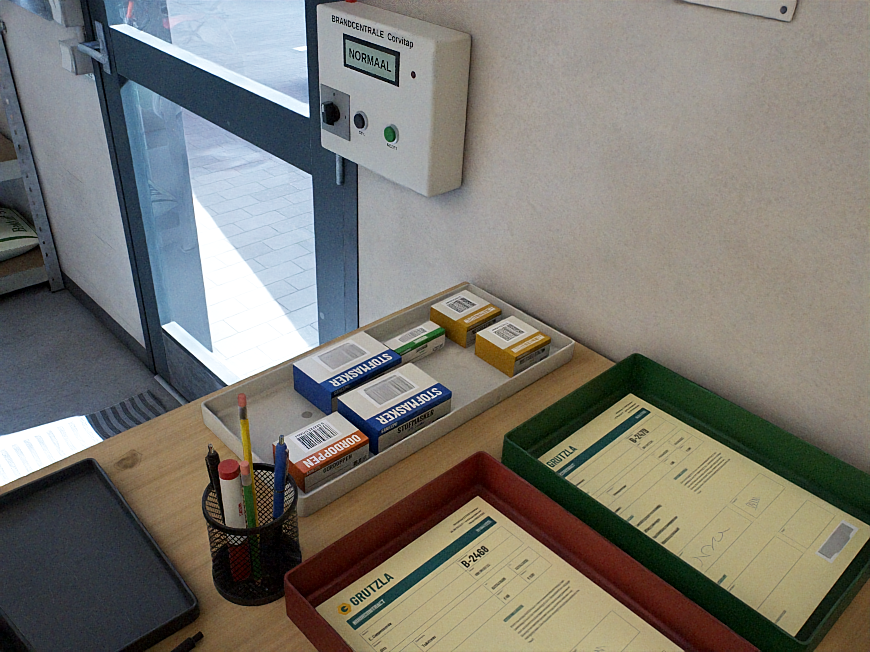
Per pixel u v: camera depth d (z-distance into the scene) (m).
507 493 0.816
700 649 0.687
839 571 0.771
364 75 1.143
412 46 1.048
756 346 0.906
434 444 0.903
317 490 0.793
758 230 0.856
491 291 1.207
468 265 1.226
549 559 0.763
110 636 0.677
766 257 0.859
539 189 1.065
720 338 0.937
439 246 1.262
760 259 0.865
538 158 1.047
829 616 0.672
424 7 1.106
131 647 0.654
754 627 0.677
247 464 0.614
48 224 2.804
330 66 1.194
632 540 0.751
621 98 0.923
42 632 0.678
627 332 1.038
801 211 0.814
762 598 0.739
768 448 0.897
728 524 0.814
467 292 1.118
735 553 0.783
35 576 0.725
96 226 2.456
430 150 1.096
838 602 0.684
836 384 0.852
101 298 2.676
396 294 1.396
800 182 0.805
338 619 0.696
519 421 0.944
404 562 0.751
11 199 3.074
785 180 0.815
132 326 2.539
